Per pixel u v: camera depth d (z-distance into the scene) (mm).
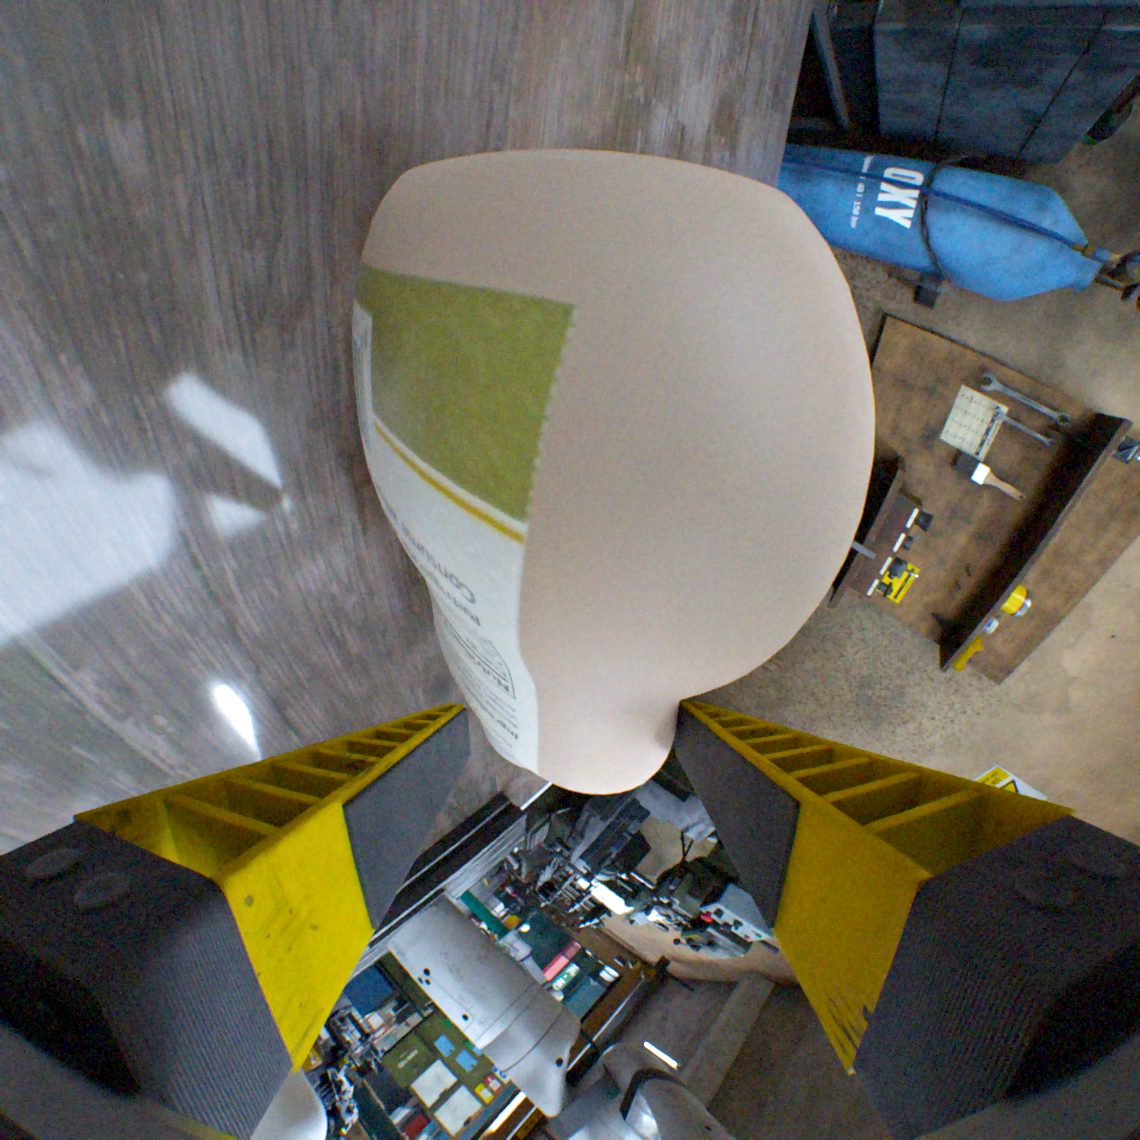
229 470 96
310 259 82
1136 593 488
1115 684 558
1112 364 406
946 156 444
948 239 420
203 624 107
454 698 260
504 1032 228
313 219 76
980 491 712
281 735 155
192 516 92
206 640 110
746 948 903
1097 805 626
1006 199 323
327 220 79
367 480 141
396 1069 1576
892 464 864
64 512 59
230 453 94
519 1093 3412
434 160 87
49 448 52
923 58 260
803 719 1414
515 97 87
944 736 998
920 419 762
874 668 1134
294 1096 87
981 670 836
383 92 64
